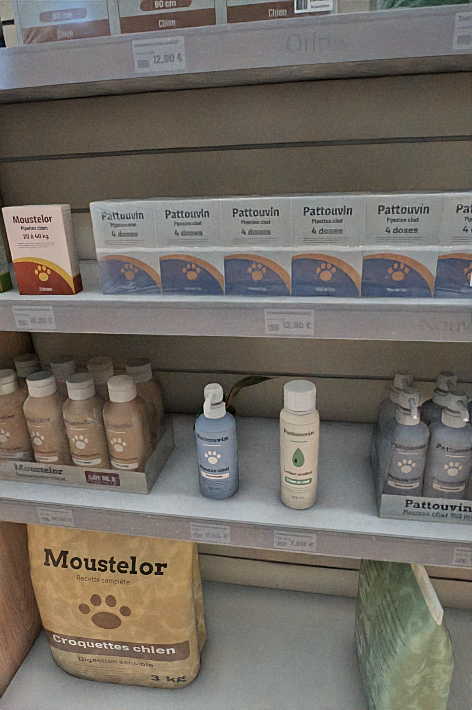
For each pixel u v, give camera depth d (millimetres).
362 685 797
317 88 630
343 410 804
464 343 725
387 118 629
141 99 674
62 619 756
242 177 690
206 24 470
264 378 736
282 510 615
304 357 780
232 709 770
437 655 594
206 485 634
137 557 724
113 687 810
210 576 1008
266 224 500
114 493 660
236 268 524
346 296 514
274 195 521
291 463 588
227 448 611
